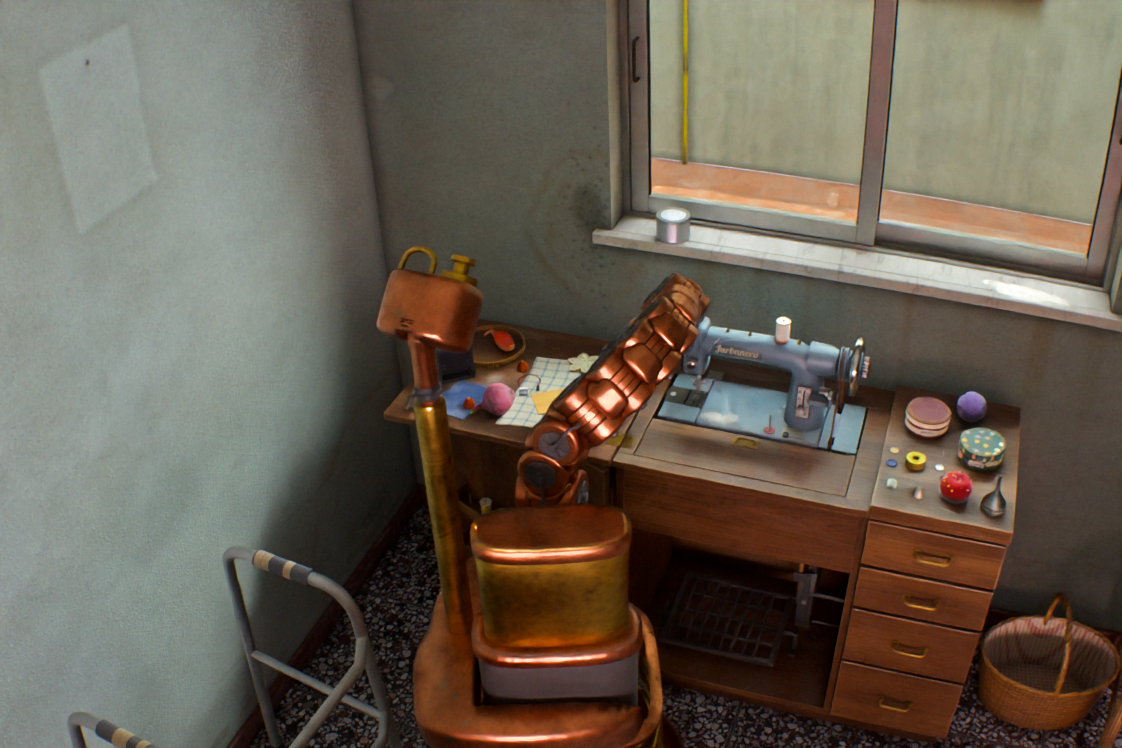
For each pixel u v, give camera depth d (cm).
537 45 244.9
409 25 253.6
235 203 229.5
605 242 265.0
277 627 276.8
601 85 244.9
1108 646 257.9
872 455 235.4
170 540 228.3
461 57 253.7
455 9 246.9
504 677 188.3
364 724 275.4
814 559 236.2
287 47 235.0
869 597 233.8
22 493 183.4
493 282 288.2
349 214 275.4
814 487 227.9
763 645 272.9
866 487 226.9
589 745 188.3
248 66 223.2
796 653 278.0
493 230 278.8
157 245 207.8
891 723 253.9
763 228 261.0
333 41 251.8
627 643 185.4
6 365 174.9
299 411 270.2
